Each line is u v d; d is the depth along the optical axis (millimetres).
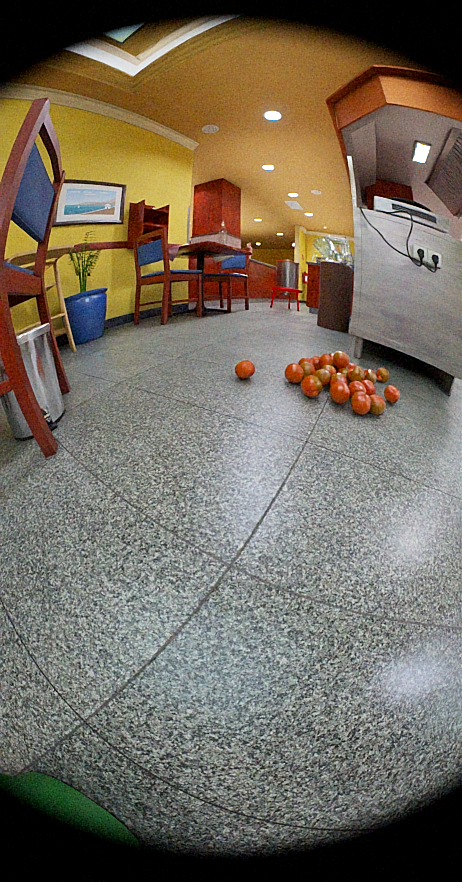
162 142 879
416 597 182
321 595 223
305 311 3436
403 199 414
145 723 78
